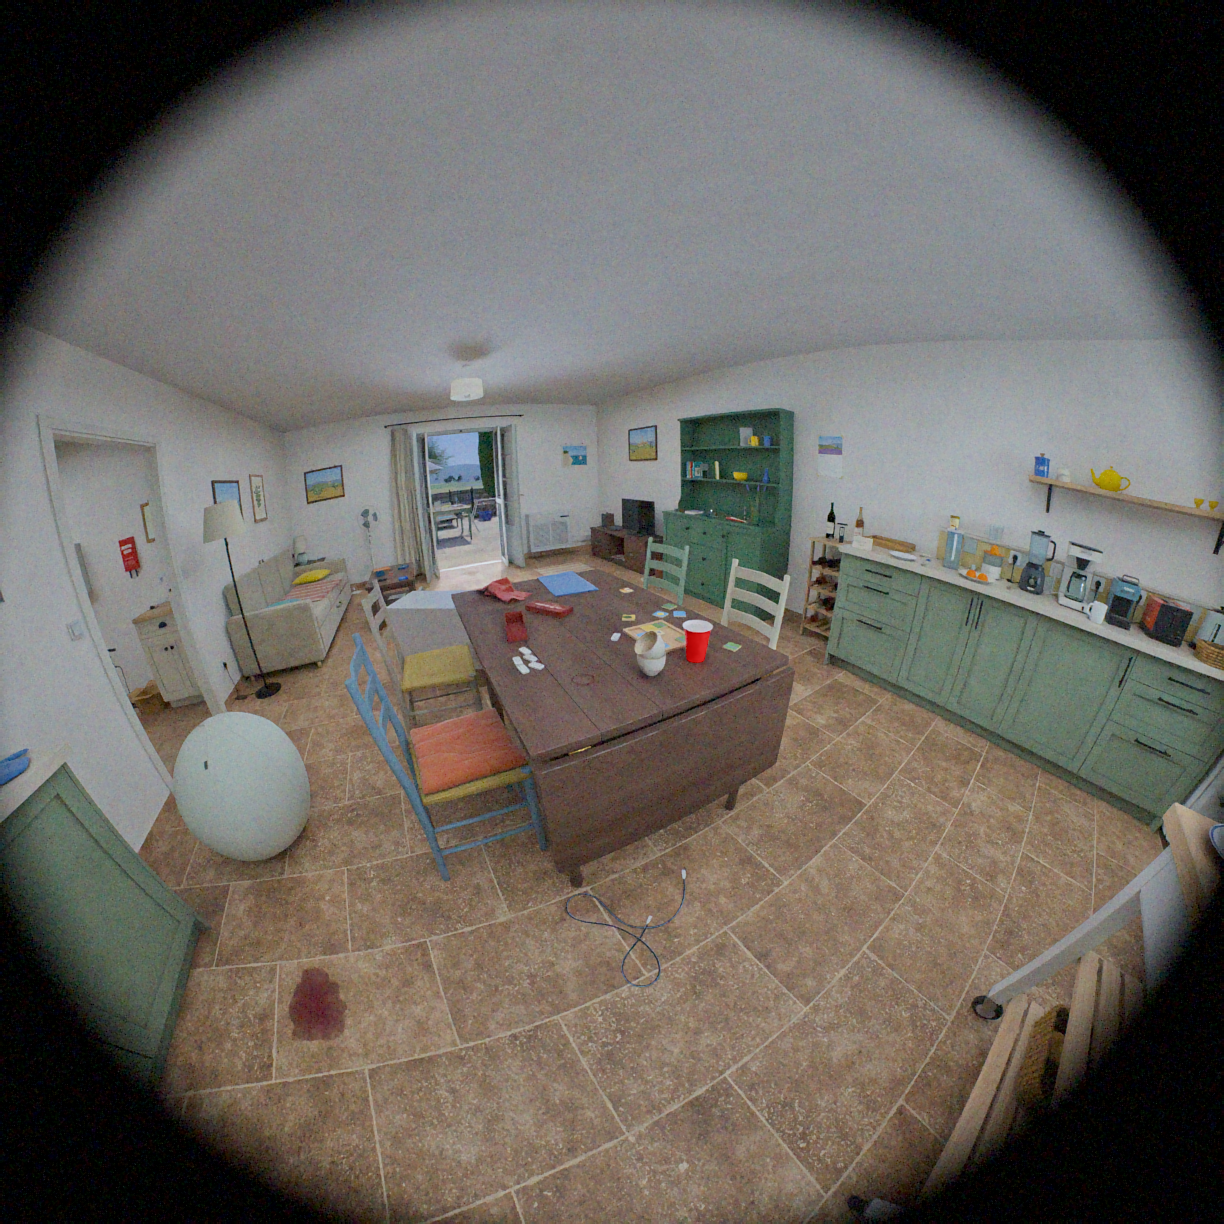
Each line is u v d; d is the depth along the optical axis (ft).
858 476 8.404
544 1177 0.846
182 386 4.401
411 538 17.003
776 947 2.810
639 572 16.782
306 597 10.320
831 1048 1.591
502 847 4.375
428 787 3.405
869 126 1.162
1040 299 2.246
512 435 16.250
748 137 1.704
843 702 7.041
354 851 3.926
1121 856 1.683
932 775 4.625
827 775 5.218
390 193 2.198
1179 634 1.685
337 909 3.018
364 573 16.629
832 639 8.313
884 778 4.871
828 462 9.114
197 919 1.939
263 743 3.421
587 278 5.301
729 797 4.807
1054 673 3.597
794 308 5.818
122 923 1.037
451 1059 1.712
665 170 2.389
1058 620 3.489
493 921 3.319
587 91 1.304
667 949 3.001
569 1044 2.004
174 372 3.719
